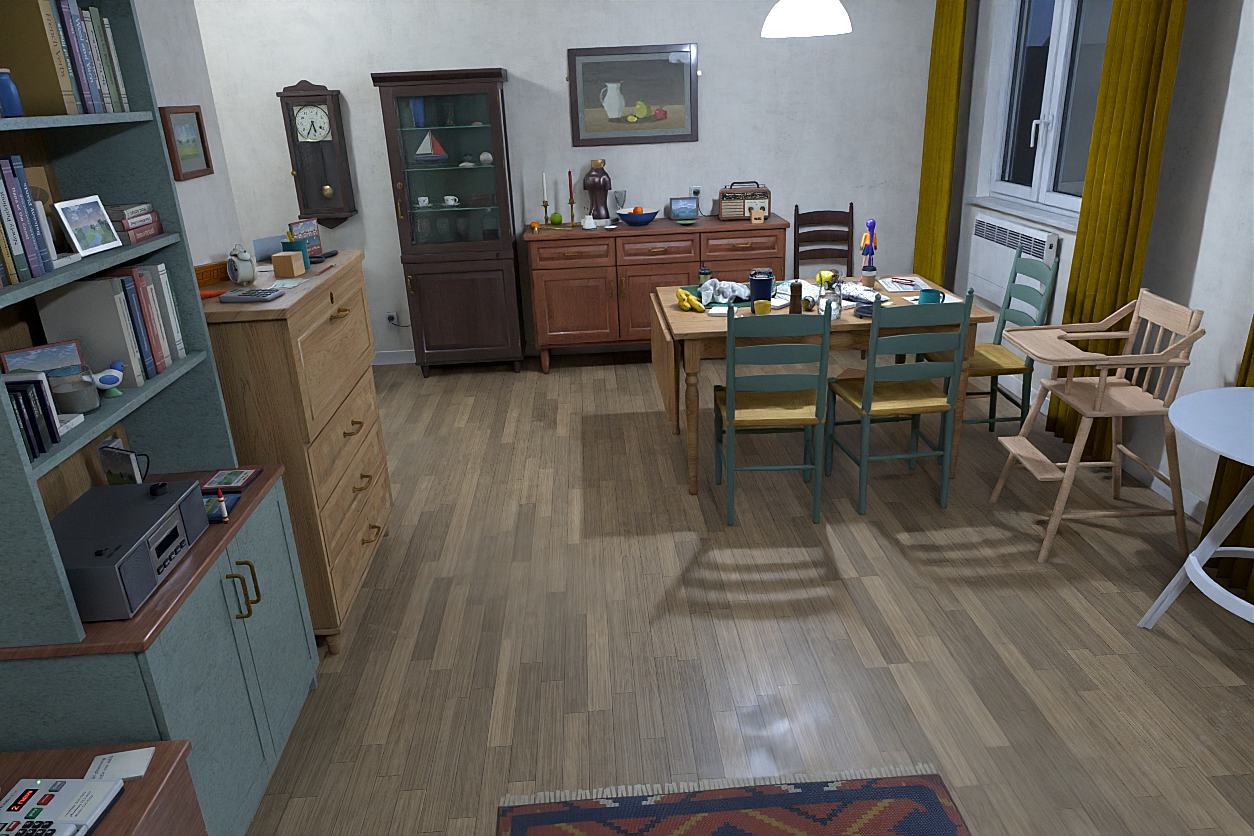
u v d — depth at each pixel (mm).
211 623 1893
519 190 5377
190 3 2847
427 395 5093
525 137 5266
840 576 3057
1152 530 3270
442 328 5251
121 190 2047
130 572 1650
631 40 5104
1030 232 4303
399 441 4429
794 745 2289
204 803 1805
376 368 5645
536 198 5400
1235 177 3042
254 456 2457
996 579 2998
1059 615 2785
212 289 2566
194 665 1805
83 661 1606
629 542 3347
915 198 5537
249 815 2022
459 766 2266
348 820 2112
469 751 2317
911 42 5197
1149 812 2036
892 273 5706
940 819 2036
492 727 2401
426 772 2251
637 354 5702
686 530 3416
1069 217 4216
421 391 5167
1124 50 3295
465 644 2769
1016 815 2044
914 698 2442
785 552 3228
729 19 5094
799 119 5320
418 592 3071
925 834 1997
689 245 5089
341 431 2822
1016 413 4445
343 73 5079
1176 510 3034
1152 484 3578
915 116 5354
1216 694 2407
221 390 2256
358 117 5170
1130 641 2645
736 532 3387
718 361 5486
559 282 5126
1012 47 4675
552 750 2308
